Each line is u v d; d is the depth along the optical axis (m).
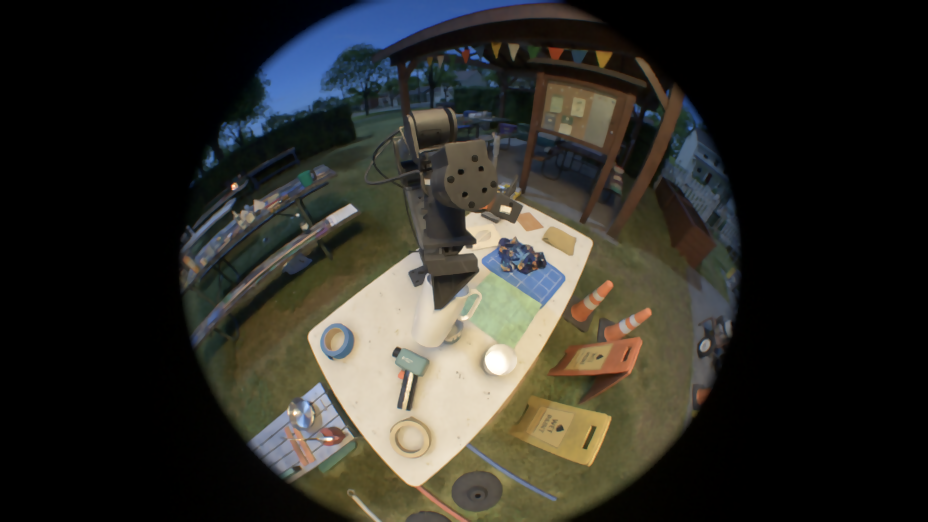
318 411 0.493
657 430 0.557
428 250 0.242
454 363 0.476
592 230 2.015
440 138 0.212
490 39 1.233
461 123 2.929
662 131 0.832
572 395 0.885
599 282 1.461
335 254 1.741
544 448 0.516
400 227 2.021
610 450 0.578
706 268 1.528
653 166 1.099
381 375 0.444
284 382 0.847
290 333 1.149
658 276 1.522
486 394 0.418
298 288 1.414
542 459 0.659
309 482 0.406
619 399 0.807
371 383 0.425
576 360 0.905
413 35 1.346
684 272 1.518
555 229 0.836
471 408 0.394
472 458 0.710
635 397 0.797
